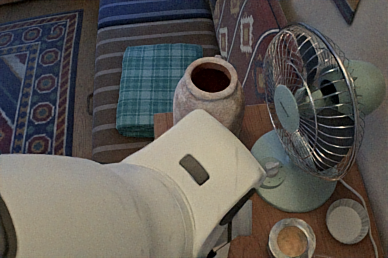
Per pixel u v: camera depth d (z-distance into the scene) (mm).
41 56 2104
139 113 1304
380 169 750
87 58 2098
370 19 715
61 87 1981
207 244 227
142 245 163
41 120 1868
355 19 779
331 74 592
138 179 205
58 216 125
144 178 209
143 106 1316
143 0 1741
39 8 2351
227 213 224
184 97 653
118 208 157
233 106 652
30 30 2227
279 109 617
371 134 778
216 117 647
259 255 736
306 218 777
